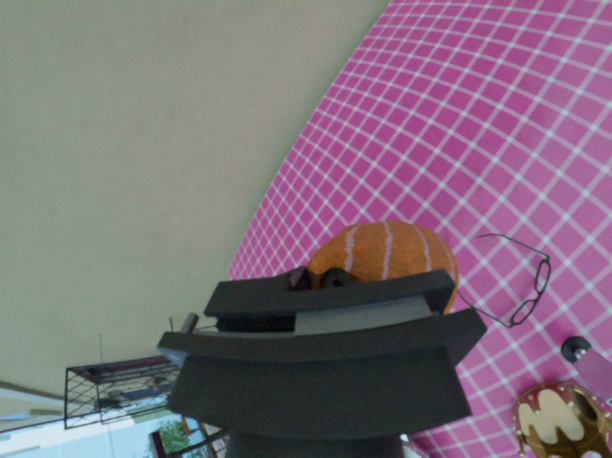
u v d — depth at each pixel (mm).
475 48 235
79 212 440
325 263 103
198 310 1343
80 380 1228
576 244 148
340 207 519
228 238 960
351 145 497
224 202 789
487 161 262
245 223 945
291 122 663
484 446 186
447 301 53
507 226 239
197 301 1243
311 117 614
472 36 232
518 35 164
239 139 619
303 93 591
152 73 329
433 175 345
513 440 154
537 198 198
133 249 683
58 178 333
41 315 533
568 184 156
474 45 235
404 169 392
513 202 231
